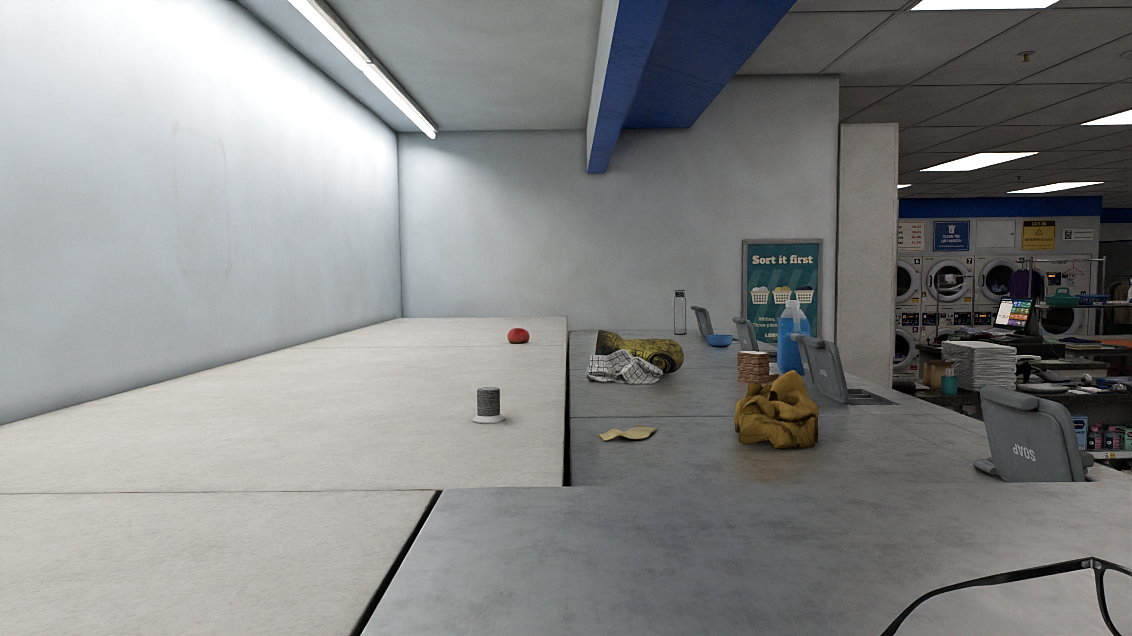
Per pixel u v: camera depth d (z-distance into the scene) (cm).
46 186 127.6
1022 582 53.0
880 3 284.9
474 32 231.1
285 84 236.7
